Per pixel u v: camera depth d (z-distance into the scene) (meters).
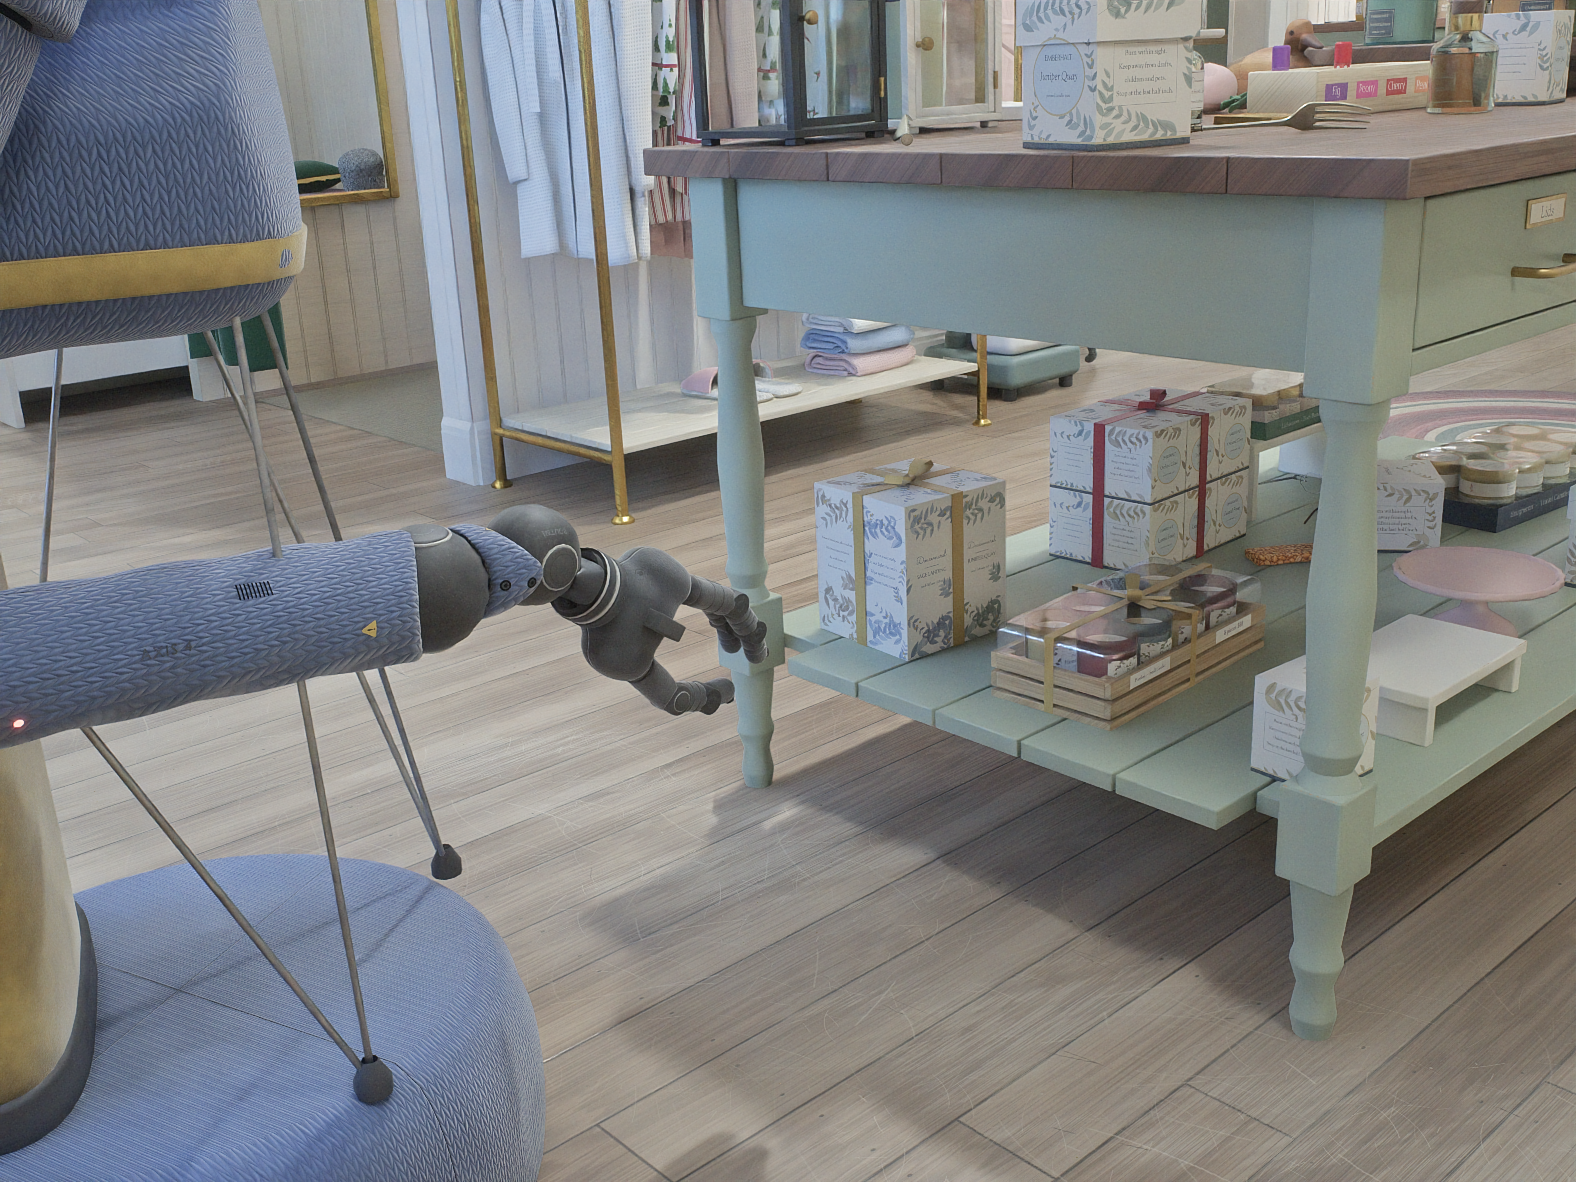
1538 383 4.000
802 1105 1.375
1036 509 3.119
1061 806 1.894
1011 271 1.476
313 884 1.419
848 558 1.864
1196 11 1.342
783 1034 1.476
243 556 1.019
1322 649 1.308
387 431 4.069
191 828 1.946
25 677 0.902
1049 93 1.375
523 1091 1.263
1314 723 1.337
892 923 1.656
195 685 0.979
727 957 1.608
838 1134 1.336
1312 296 1.233
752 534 1.871
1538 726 1.596
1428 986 1.502
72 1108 1.121
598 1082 1.420
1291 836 1.372
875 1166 1.295
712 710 1.380
